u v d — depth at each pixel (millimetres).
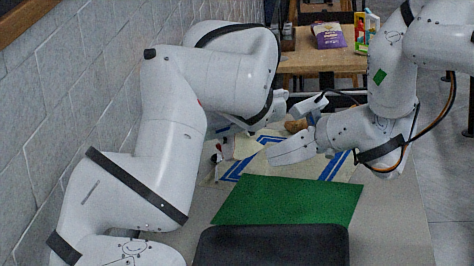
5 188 931
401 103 1250
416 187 1569
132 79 1550
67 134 1162
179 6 2042
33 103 1030
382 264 1327
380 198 1540
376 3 6837
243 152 1605
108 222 915
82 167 915
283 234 1411
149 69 954
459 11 1087
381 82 1215
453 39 1031
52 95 1102
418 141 4154
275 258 1346
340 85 5022
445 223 3363
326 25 3463
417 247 1366
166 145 900
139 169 892
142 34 1639
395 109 1259
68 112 1169
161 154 896
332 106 2752
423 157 3973
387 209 1498
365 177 1628
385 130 1361
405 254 1349
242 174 1680
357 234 1424
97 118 1313
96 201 899
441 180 3728
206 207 1566
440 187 3665
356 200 1540
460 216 3405
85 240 888
